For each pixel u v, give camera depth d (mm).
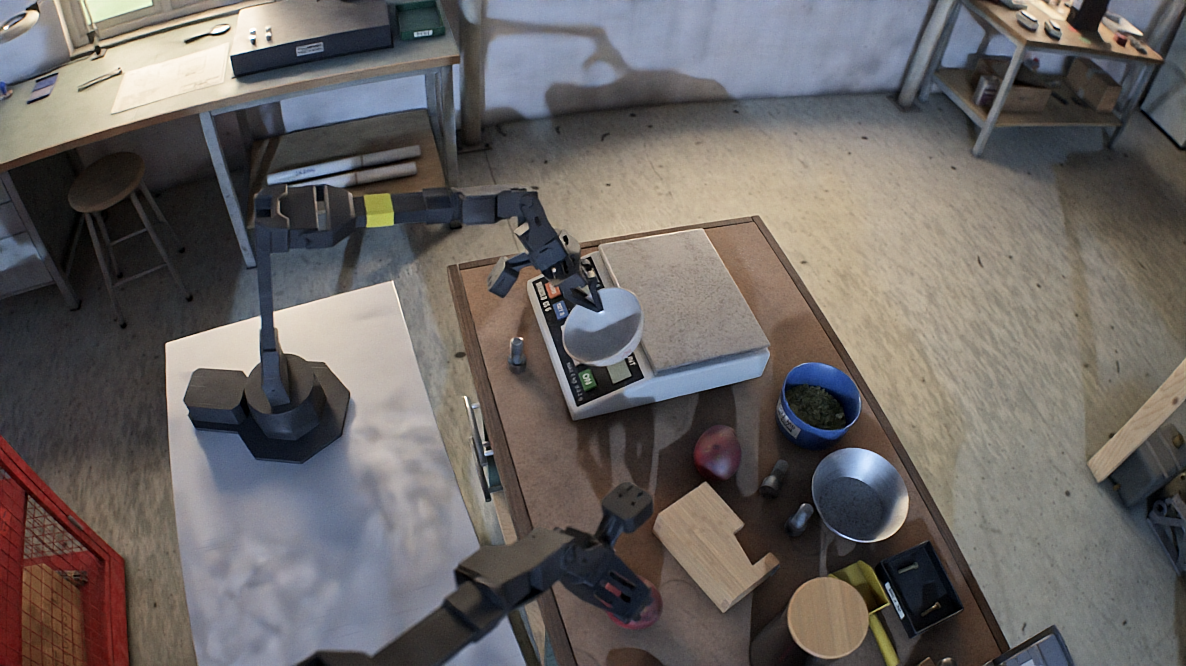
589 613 940
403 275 2595
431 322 2465
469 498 2059
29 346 2217
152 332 2326
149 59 2140
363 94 2887
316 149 2768
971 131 3679
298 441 1120
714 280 1223
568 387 1134
